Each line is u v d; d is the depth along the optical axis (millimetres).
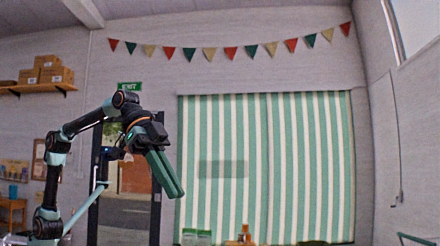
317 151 2967
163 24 4010
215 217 3161
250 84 3438
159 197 3450
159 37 3979
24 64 4634
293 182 2975
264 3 3560
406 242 1787
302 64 3279
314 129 3039
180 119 3591
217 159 3328
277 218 2930
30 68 4569
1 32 4817
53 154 798
